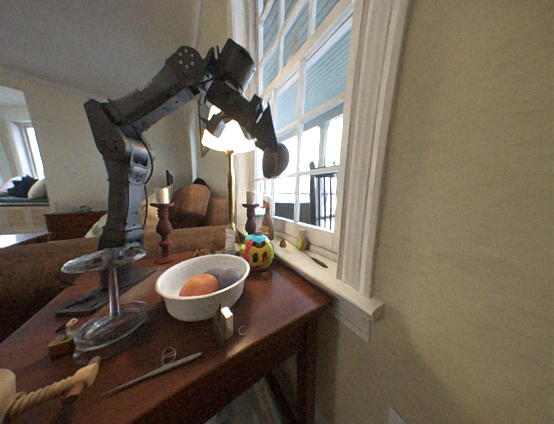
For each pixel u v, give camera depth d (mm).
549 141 197
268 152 375
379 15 317
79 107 2955
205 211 902
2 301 517
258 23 939
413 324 305
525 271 212
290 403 640
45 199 2995
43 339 308
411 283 301
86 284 468
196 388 238
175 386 229
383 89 310
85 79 2637
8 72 2594
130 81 2591
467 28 242
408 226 299
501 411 240
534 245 206
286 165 388
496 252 226
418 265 291
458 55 247
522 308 216
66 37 1975
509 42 217
